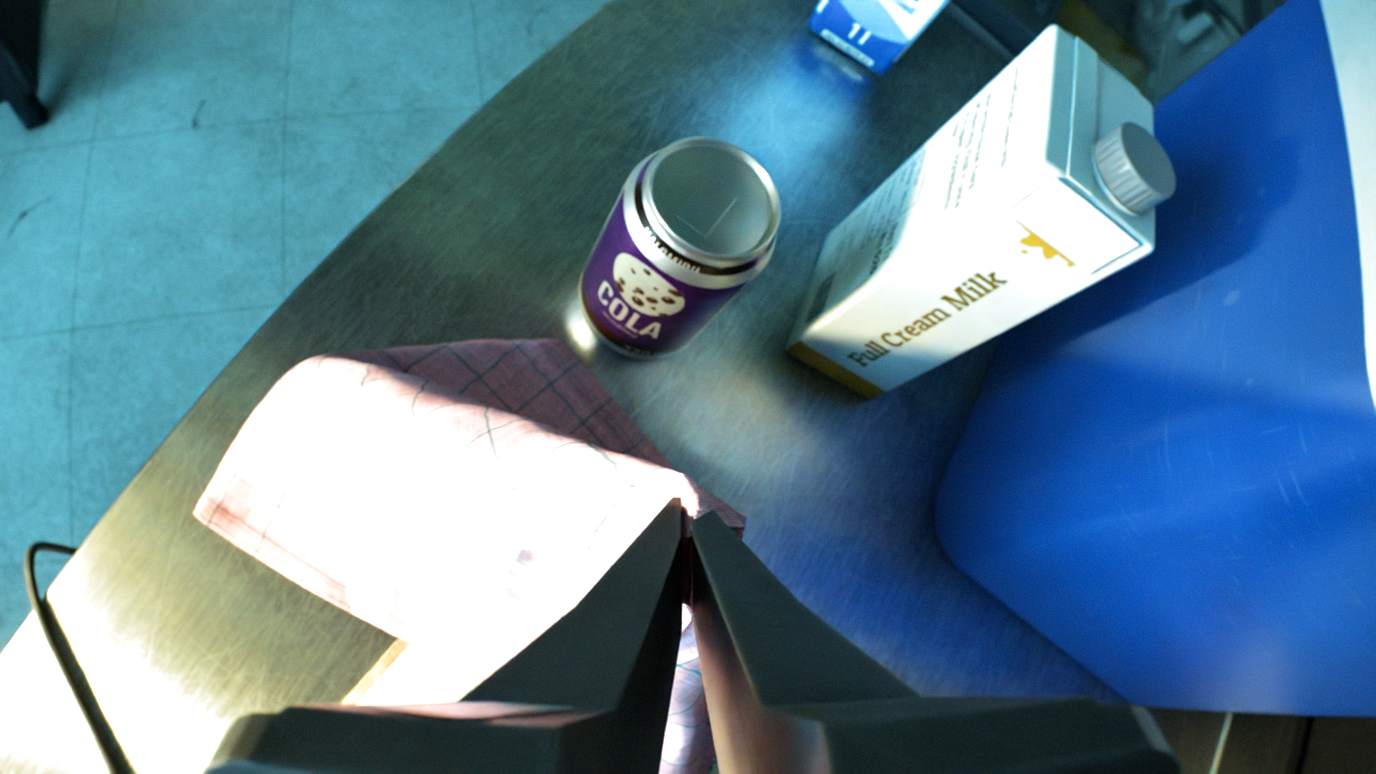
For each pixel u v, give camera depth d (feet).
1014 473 1.121
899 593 1.255
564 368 1.180
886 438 1.337
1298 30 0.966
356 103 4.405
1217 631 0.939
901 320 1.082
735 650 0.262
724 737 0.301
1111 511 0.914
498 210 1.235
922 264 0.957
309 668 0.944
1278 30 1.033
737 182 0.944
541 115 1.316
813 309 1.272
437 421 0.651
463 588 0.760
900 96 1.632
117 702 0.839
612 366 1.216
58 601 0.849
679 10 1.501
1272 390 0.683
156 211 3.814
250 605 0.943
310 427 0.902
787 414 1.288
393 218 1.174
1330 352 0.620
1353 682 0.807
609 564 0.499
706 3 1.532
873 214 1.201
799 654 0.252
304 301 1.090
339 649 0.965
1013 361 1.365
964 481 1.255
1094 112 0.786
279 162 4.139
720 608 0.289
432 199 1.204
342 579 0.976
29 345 3.368
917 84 1.667
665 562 0.328
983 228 0.849
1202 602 0.908
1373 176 0.657
